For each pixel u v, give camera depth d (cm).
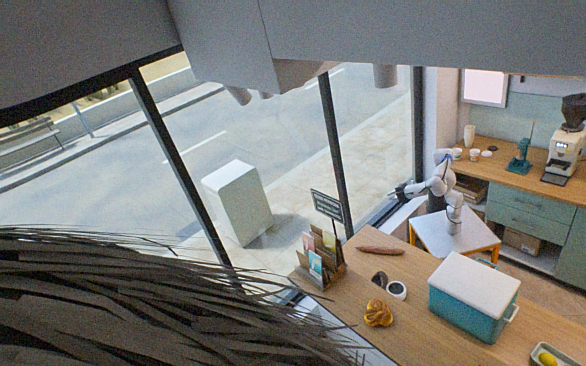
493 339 158.0
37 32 105.7
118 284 18.5
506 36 50.1
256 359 21.7
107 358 14.7
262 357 22.6
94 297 16.5
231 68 116.6
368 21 67.0
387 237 234.8
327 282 191.1
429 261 210.5
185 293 21.5
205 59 127.6
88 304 16.4
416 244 340.7
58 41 109.5
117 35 120.3
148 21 125.7
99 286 17.3
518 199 255.7
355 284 190.2
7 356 12.7
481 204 297.0
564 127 229.4
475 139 311.8
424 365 146.5
